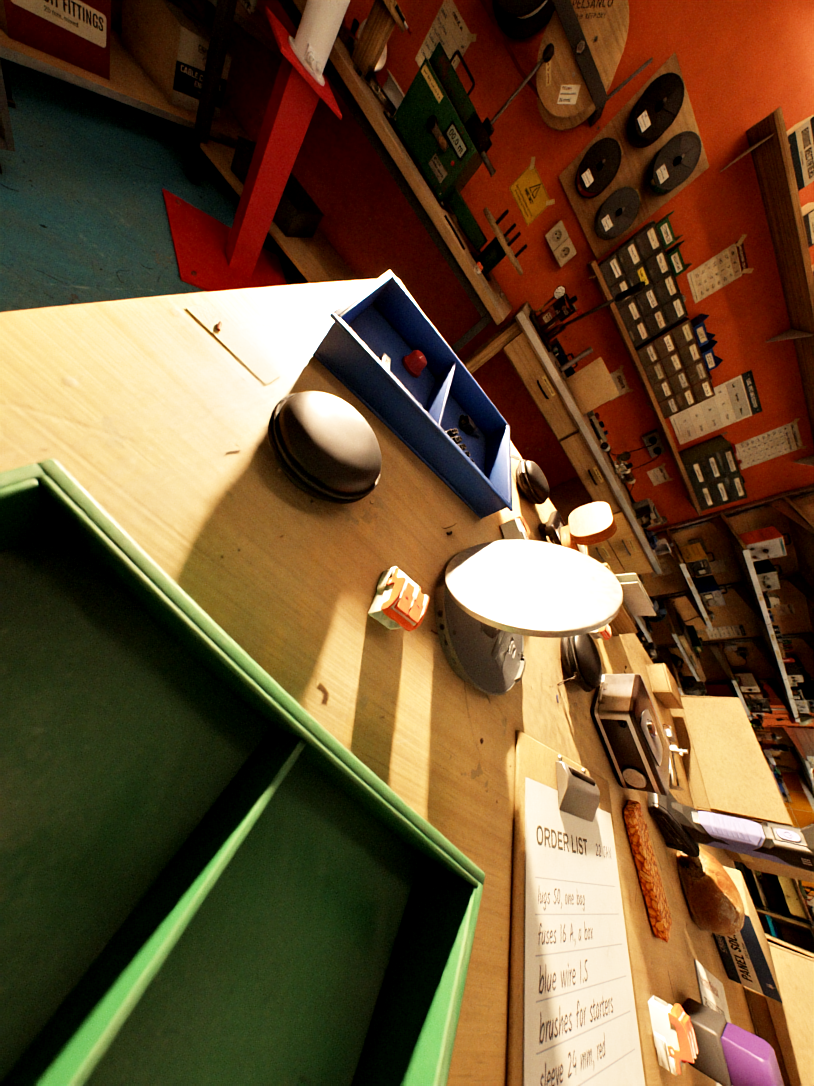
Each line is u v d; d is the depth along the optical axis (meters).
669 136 1.091
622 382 1.702
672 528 2.123
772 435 1.606
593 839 0.275
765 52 0.926
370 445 0.193
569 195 1.284
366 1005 0.113
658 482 1.995
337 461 0.168
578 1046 0.178
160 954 0.066
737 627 2.503
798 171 0.974
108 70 0.958
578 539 0.408
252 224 1.163
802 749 2.883
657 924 0.303
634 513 1.712
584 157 1.143
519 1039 0.153
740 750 0.629
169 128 1.320
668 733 0.598
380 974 0.120
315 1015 0.102
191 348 0.163
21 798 0.077
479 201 1.413
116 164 1.062
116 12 1.049
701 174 1.138
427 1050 0.098
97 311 0.135
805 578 1.941
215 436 0.157
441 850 0.124
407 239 1.606
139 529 0.120
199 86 1.186
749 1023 0.427
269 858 0.110
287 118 0.923
